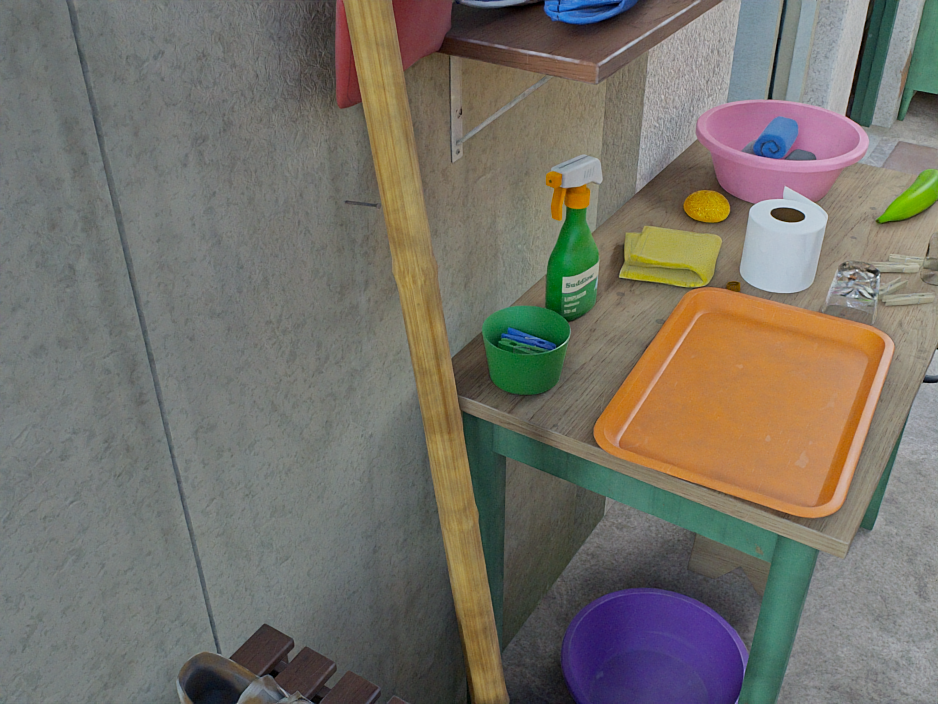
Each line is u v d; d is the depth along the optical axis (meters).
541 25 0.985
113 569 0.876
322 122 0.934
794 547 1.112
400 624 1.419
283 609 1.138
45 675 0.843
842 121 1.701
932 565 2.002
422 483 1.342
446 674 1.629
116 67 0.717
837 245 1.544
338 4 0.824
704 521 1.174
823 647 1.838
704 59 1.787
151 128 0.762
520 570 1.780
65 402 0.772
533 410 1.210
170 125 0.777
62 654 0.853
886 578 1.975
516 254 1.374
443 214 1.174
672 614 1.805
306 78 0.896
